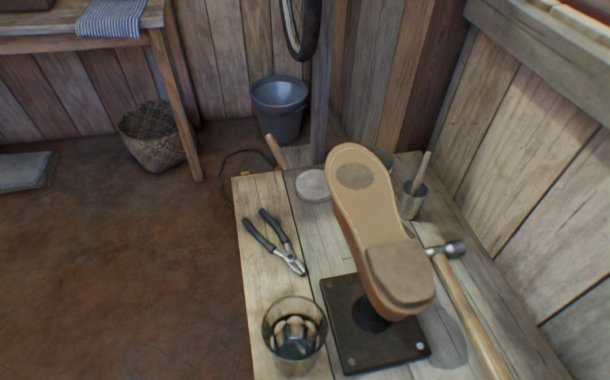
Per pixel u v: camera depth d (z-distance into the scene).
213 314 1.227
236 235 1.448
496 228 0.698
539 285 0.613
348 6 1.310
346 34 1.379
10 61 1.524
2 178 1.589
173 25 1.482
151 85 1.724
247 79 1.809
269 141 1.071
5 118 1.699
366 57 1.216
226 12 1.552
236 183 0.796
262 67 1.779
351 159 0.571
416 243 0.446
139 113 1.715
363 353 0.539
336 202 0.513
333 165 0.561
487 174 0.699
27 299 1.258
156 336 1.175
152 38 1.136
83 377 1.094
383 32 1.056
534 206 0.600
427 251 0.658
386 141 1.162
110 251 1.390
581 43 0.456
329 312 0.582
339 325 0.567
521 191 0.619
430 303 0.411
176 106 1.330
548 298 0.599
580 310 0.544
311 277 0.643
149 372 1.103
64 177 1.652
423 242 0.697
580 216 0.518
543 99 0.547
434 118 0.837
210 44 1.641
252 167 1.711
